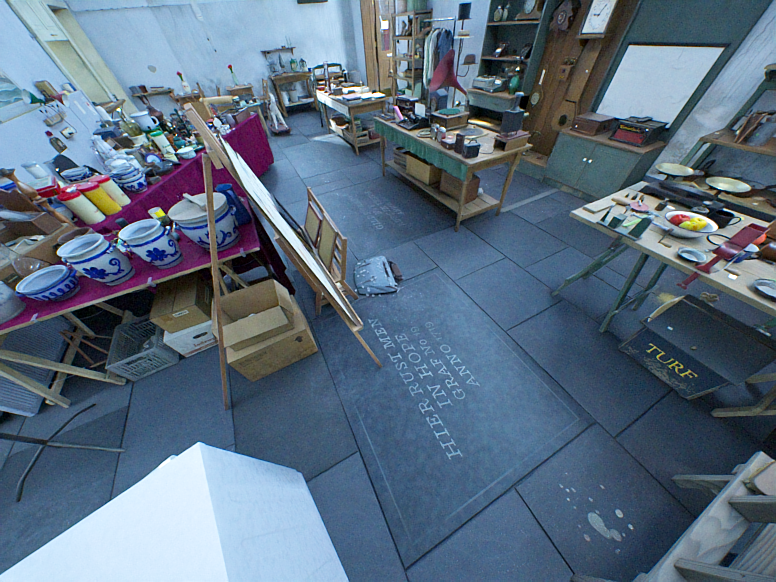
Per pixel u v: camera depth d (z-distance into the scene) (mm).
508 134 2126
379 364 1683
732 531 799
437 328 1904
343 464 1359
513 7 3159
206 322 1780
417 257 2479
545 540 1116
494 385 1589
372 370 1711
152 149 2489
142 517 583
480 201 2756
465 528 1159
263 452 1422
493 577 1053
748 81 1955
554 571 1053
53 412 1659
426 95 5117
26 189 1479
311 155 4625
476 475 1288
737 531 798
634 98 2516
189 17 5335
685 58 2150
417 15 4604
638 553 1071
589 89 2786
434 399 1555
